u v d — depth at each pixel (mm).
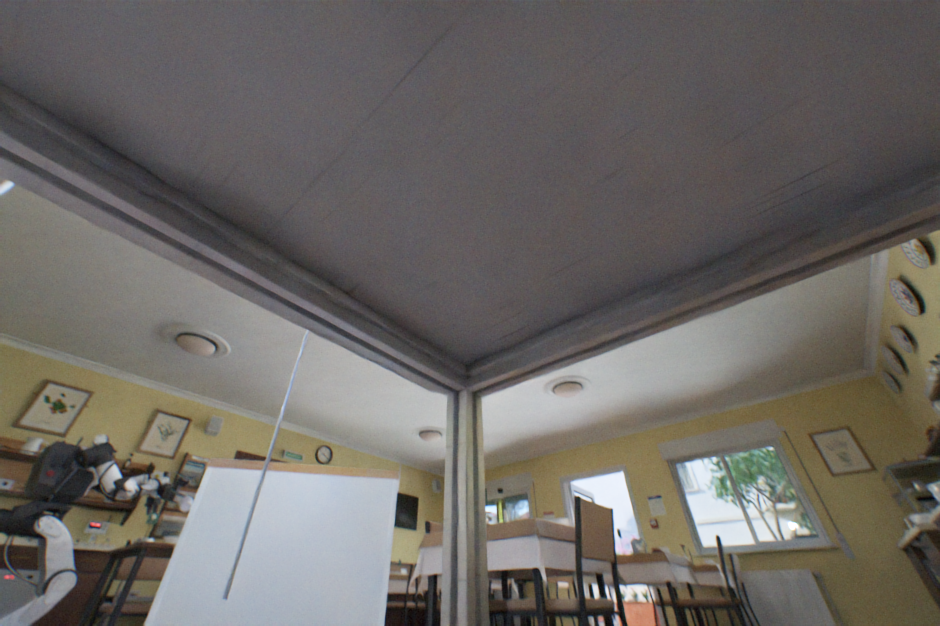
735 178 389
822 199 411
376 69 307
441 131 348
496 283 514
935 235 2325
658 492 5417
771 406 5024
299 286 467
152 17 278
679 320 507
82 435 4002
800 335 3951
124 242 2859
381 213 420
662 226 438
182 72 307
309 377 4585
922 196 371
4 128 301
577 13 279
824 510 4271
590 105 331
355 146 358
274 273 446
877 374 4434
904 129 350
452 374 648
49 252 2933
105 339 3894
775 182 393
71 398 4040
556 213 422
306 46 294
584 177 387
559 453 6688
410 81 314
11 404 3702
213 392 4884
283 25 283
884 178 391
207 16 278
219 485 1455
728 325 3795
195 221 405
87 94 320
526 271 496
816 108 334
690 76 313
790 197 408
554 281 512
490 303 548
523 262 483
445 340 624
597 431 6130
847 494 4213
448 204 411
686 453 5403
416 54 299
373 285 515
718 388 4923
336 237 447
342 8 275
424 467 7590
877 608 3731
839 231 403
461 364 682
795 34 290
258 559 1359
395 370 654
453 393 680
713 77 314
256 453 5271
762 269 436
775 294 3416
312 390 4864
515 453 6998
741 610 4131
